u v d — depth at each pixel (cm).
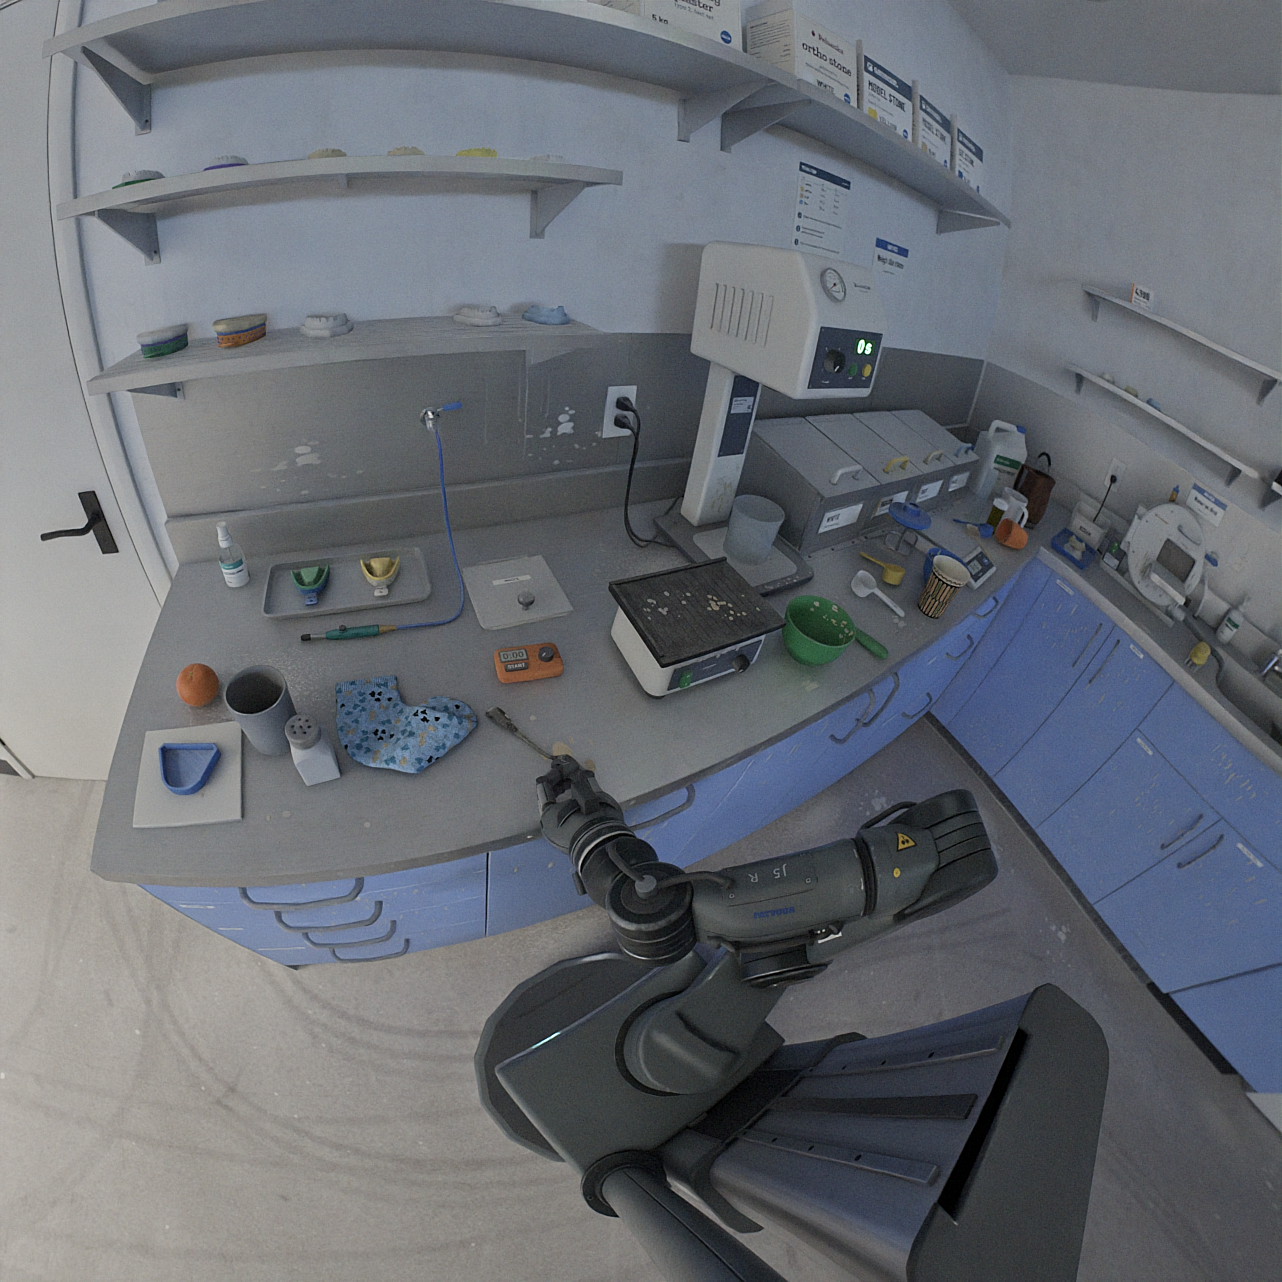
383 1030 66.5
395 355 62.2
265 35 45.8
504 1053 52.2
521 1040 54.9
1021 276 112.6
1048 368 109.5
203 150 57.6
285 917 52.9
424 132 66.1
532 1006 61.8
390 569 86.5
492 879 59.4
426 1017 70.8
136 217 54.8
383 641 72.5
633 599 66.7
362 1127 40.5
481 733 58.3
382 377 83.4
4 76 36.1
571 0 41.7
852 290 58.5
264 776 50.1
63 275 57.4
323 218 68.6
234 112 56.2
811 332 57.1
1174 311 45.4
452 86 63.4
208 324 70.7
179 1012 57.3
